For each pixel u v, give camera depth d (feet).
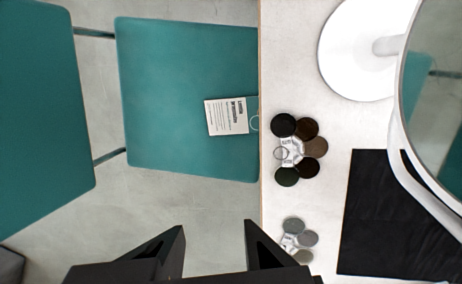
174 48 1.945
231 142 2.169
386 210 1.236
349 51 0.955
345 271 1.405
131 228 4.726
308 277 0.260
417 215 1.221
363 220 1.272
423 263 1.320
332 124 1.120
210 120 2.082
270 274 0.263
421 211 1.209
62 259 5.289
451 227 0.454
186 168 2.320
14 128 1.311
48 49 1.412
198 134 2.181
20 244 5.287
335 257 1.383
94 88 3.798
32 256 5.377
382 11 0.900
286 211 1.316
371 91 1.014
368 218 1.265
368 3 0.905
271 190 1.282
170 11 3.272
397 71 0.626
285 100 1.108
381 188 1.198
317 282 0.333
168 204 4.411
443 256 1.289
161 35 1.922
